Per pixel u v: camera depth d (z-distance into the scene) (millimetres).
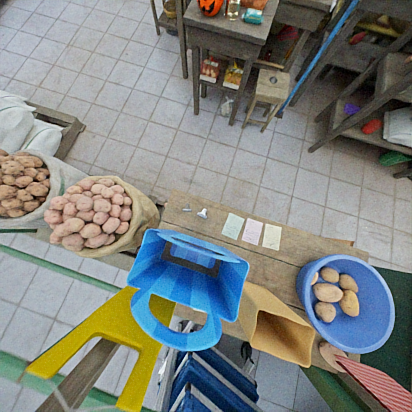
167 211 681
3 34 1877
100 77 1777
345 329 550
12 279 1310
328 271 597
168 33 1946
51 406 219
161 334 224
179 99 1739
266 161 1602
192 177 1544
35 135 1221
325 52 1261
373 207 1523
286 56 1482
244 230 669
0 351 364
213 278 624
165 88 1766
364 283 574
